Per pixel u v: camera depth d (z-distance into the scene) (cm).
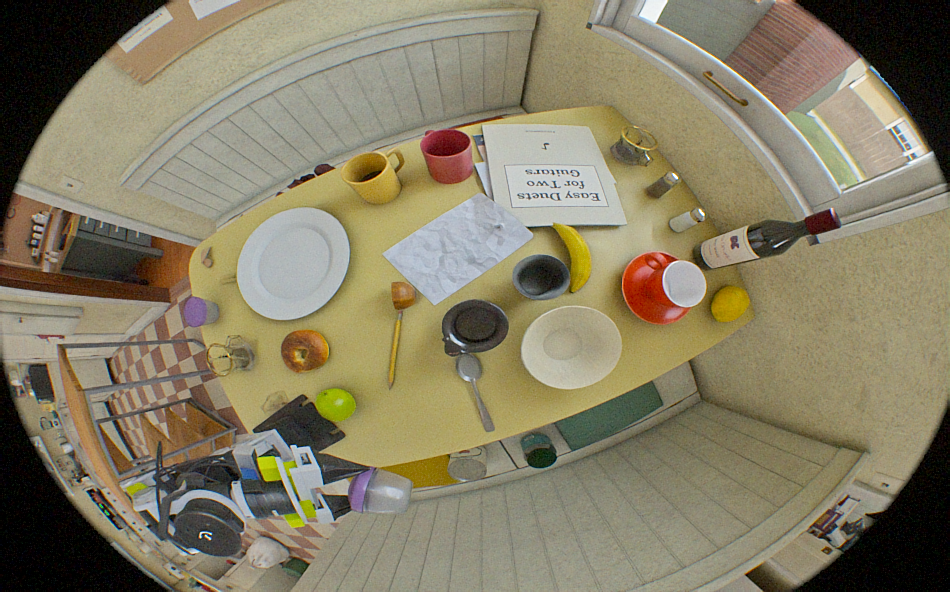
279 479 18.5
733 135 28.6
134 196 41.2
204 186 59.2
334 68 41.6
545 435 70.1
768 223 27.1
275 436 33.7
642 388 69.7
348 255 43.3
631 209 46.5
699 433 56.0
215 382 115.3
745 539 13.4
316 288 44.0
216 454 22.9
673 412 72.2
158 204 53.4
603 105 52.4
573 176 45.4
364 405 42.9
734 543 14.1
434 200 46.6
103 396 90.9
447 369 43.6
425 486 69.2
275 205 46.8
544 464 59.8
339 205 46.6
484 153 47.1
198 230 82.1
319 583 22.1
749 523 17.0
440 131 38.1
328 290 43.0
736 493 27.4
